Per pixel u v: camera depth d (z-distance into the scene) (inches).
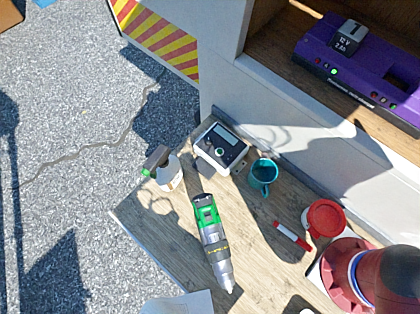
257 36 24.76
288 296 26.78
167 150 23.14
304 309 25.20
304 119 22.87
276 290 26.98
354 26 19.91
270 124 27.55
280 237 29.07
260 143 31.62
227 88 28.26
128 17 48.54
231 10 19.87
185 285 27.09
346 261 25.32
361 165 22.09
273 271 27.69
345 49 20.45
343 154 22.69
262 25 24.99
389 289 15.23
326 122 21.23
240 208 30.31
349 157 22.42
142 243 28.68
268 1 22.52
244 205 30.45
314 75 22.87
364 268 21.73
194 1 33.20
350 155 22.12
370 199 24.89
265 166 30.67
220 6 20.35
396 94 19.33
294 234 28.69
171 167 26.13
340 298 25.99
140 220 29.66
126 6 45.88
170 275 27.43
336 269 26.28
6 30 87.14
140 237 28.93
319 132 22.75
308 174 29.88
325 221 26.87
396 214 23.76
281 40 24.59
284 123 25.54
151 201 30.53
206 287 27.03
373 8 25.26
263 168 31.51
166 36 44.52
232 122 32.78
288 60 23.63
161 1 37.90
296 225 29.60
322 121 21.46
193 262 27.97
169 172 26.16
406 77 20.92
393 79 21.34
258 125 29.55
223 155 30.24
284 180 31.71
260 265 27.91
